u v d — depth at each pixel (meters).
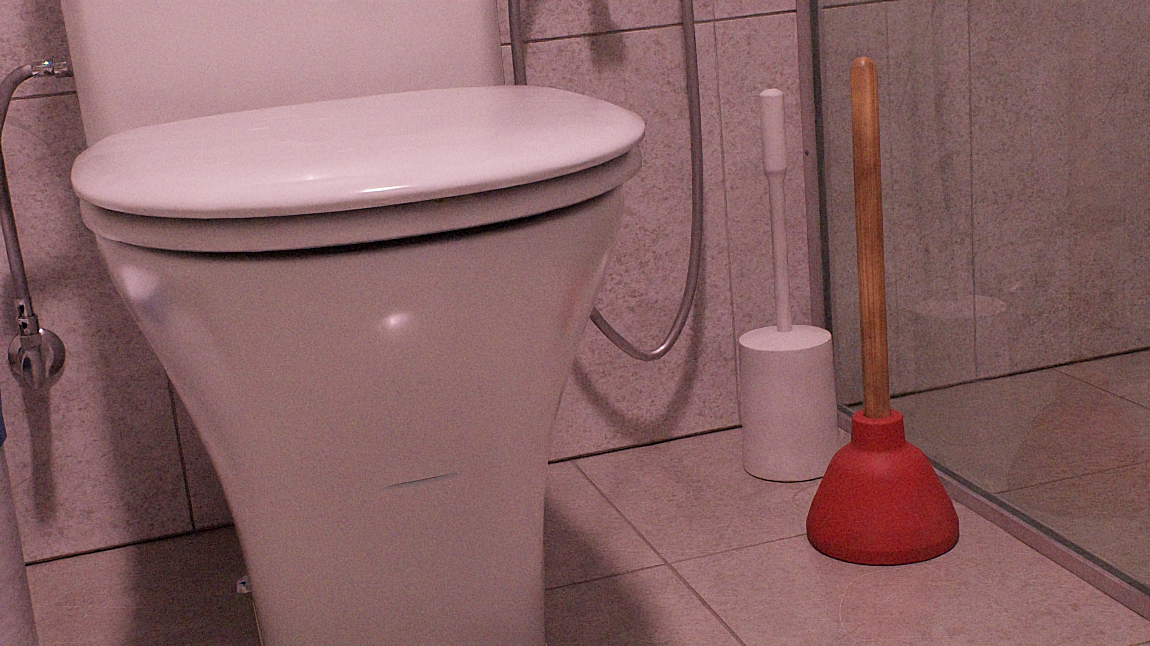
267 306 0.814
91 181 0.881
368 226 0.789
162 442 1.462
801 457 1.468
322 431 0.902
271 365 0.854
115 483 1.458
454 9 1.278
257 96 1.246
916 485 1.280
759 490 1.464
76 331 1.415
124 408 1.444
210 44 1.225
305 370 0.852
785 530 1.364
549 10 1.481
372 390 0.870
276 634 1.076
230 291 0.818
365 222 0.789
